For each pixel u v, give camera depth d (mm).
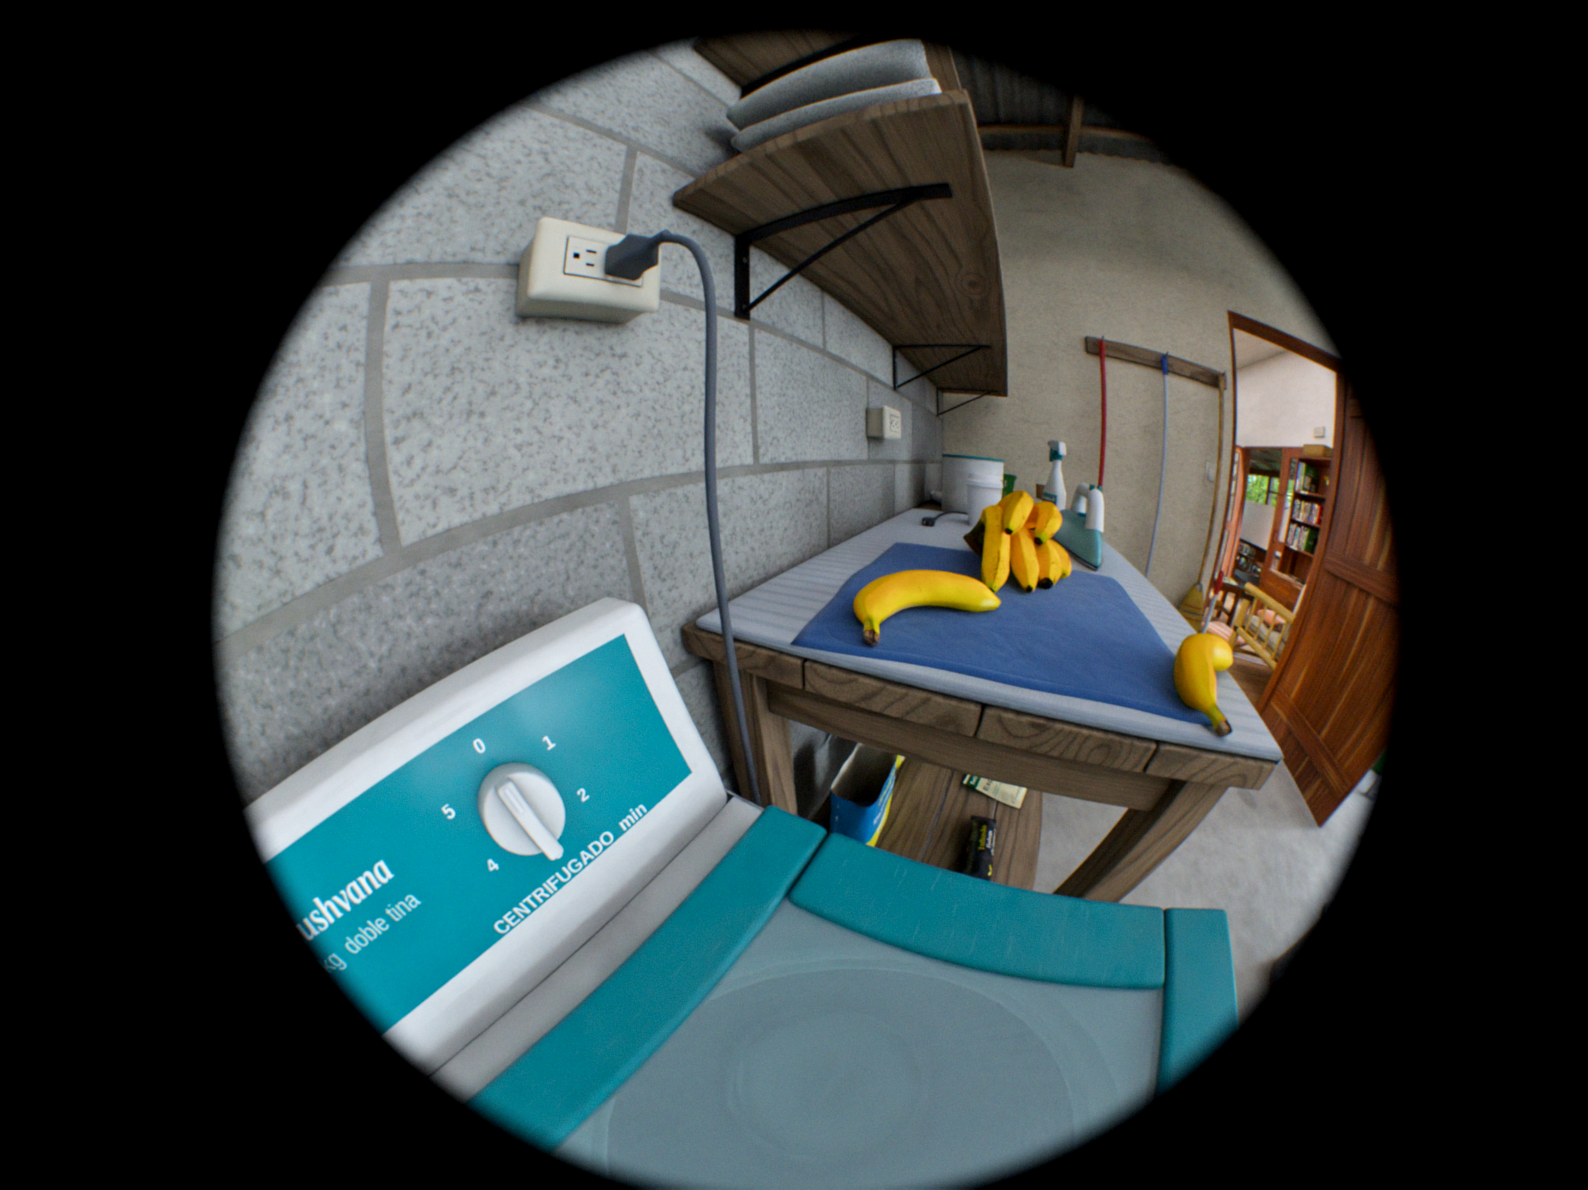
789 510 525
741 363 364
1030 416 1249
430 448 131
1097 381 1009
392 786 73
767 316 373
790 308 405
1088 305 852
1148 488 1069
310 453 55
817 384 514
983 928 129
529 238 113
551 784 129
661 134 120
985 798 771
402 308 69
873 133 104
